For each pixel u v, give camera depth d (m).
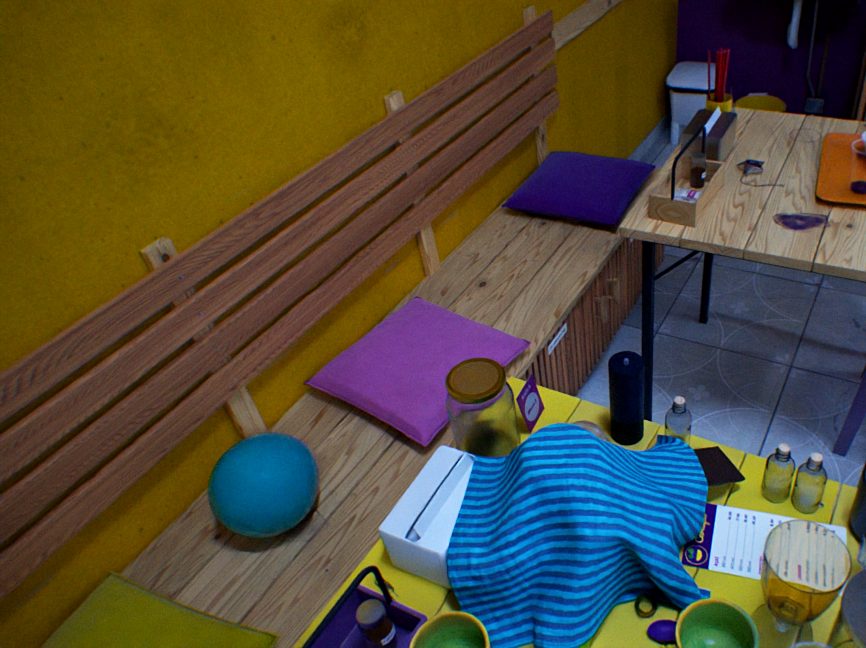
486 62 1.985
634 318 2.519
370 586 0.942
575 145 2.738
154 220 1.249
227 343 1.410
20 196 1.049
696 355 2.353
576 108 2.666
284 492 1.298
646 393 1.937
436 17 1.804
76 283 1.153
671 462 0.987
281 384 1.628
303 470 1.340
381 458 1.531
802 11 3.169
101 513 1.296
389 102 1.695
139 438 1.296
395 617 0.879
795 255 1.450
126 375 1.230
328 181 1.550
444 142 1.900
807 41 3.238
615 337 2.448
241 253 1.436
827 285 2.595
